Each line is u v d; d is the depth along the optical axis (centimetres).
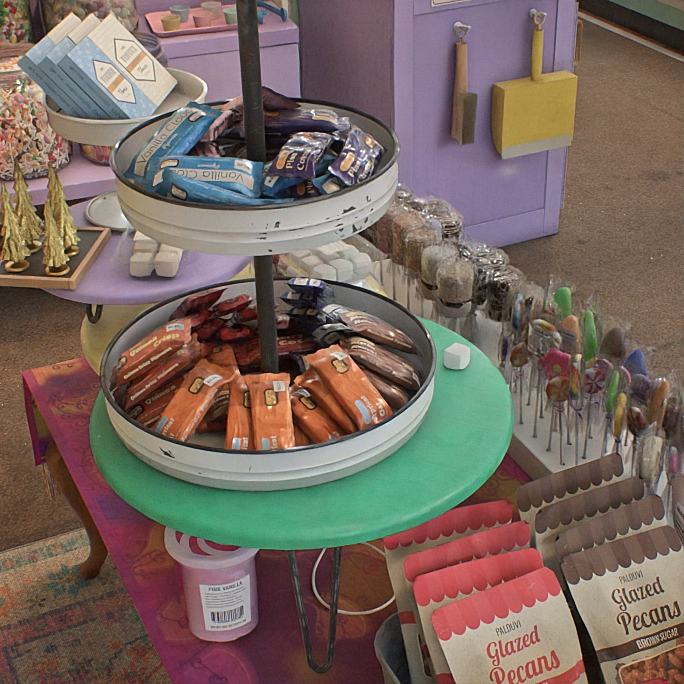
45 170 284.7
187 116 131.5
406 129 304.0
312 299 153.1
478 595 130.8
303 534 127.3
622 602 136.1
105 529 170.6
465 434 141.2
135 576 162.3
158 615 156.0
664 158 383.4
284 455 130.3
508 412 145.1
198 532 129.3
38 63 170.5
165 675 203.6
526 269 323.2
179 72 188.3
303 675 146.8
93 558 220.6
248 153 132.7
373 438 134.1
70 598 219.9
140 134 139.4
